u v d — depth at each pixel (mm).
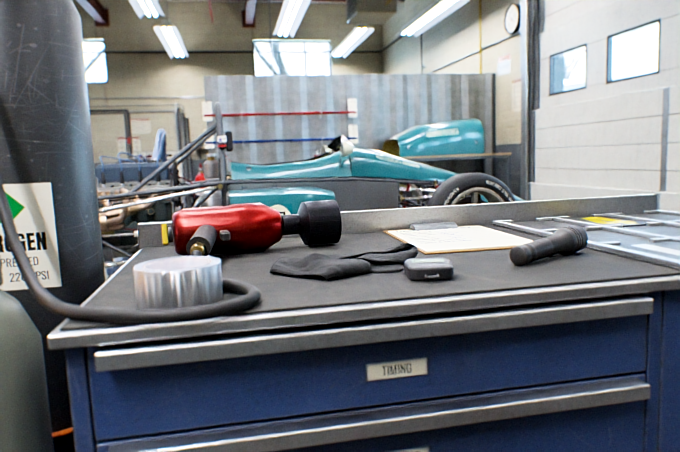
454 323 669
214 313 608
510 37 6356
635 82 4312
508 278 749
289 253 1019
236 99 6209
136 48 10645
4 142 879
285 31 9034
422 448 708
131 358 598
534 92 5732
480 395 718
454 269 821
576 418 750
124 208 3018
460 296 680
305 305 651
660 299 754
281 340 629
